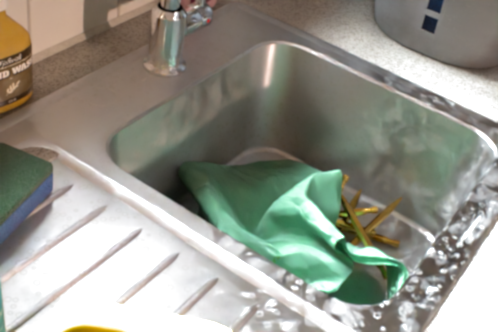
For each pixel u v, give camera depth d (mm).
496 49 1006
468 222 764
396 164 991
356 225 940
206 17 905
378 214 967
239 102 1005
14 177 669
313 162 1069
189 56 934
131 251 668
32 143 755
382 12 1054
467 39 989
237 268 668
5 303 601
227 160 1047
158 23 851
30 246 653
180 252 677
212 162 1011
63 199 707
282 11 1077
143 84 869
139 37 957
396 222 1010
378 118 978
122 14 984
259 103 1047
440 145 942
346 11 1110
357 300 888
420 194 989
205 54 944
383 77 969
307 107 1036
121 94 846
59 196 709
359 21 1091
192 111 911
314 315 638
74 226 677
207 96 926
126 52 923
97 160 749
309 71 1009
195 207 972
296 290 654
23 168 680
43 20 862
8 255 641
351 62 986
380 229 994
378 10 1066
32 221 678
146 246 676
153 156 877
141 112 825
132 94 850
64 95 827
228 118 998
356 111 993
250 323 625
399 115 958
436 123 933
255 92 1030
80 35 928
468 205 786
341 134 1022
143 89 861
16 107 801
